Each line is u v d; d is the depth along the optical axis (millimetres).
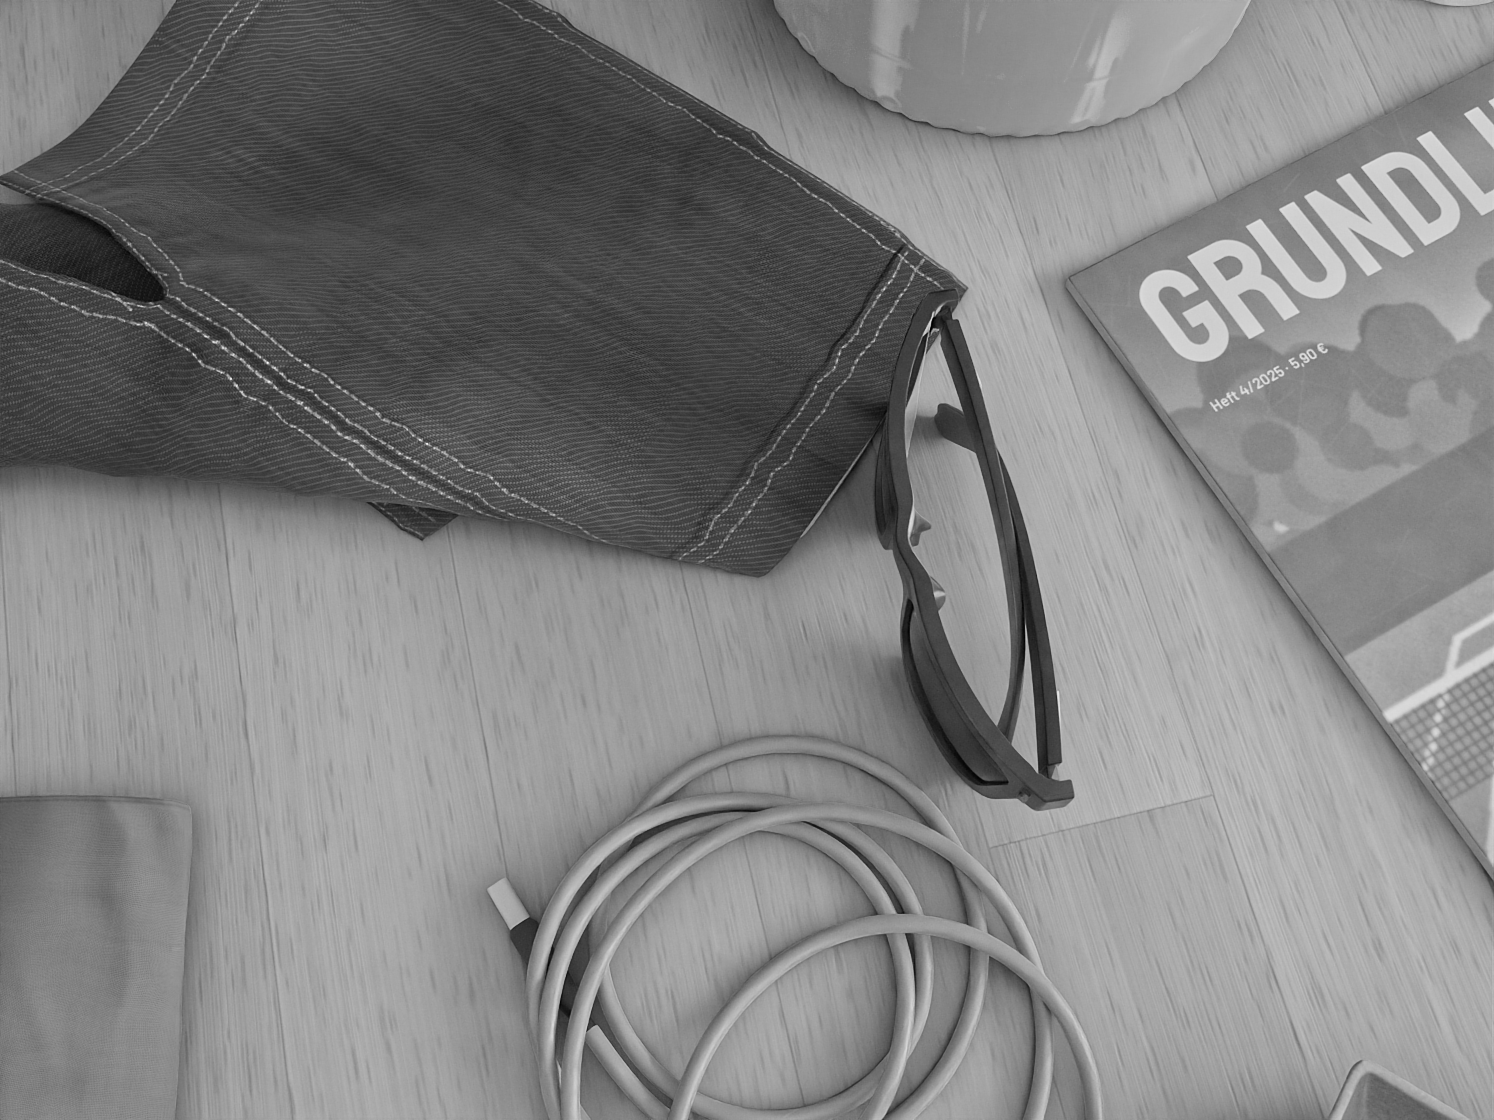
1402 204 442
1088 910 377
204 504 417
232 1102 362
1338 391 421
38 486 419
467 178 449
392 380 405
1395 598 400
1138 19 404
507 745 393
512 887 376
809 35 459
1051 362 431
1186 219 441
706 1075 364
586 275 430
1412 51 468
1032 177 452
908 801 384
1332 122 459
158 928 364
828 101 463
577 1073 353
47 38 473
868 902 378
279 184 449
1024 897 378
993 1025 367
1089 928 375
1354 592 400
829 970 372
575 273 430
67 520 416
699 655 401
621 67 463
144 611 406
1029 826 384
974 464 420
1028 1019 368
